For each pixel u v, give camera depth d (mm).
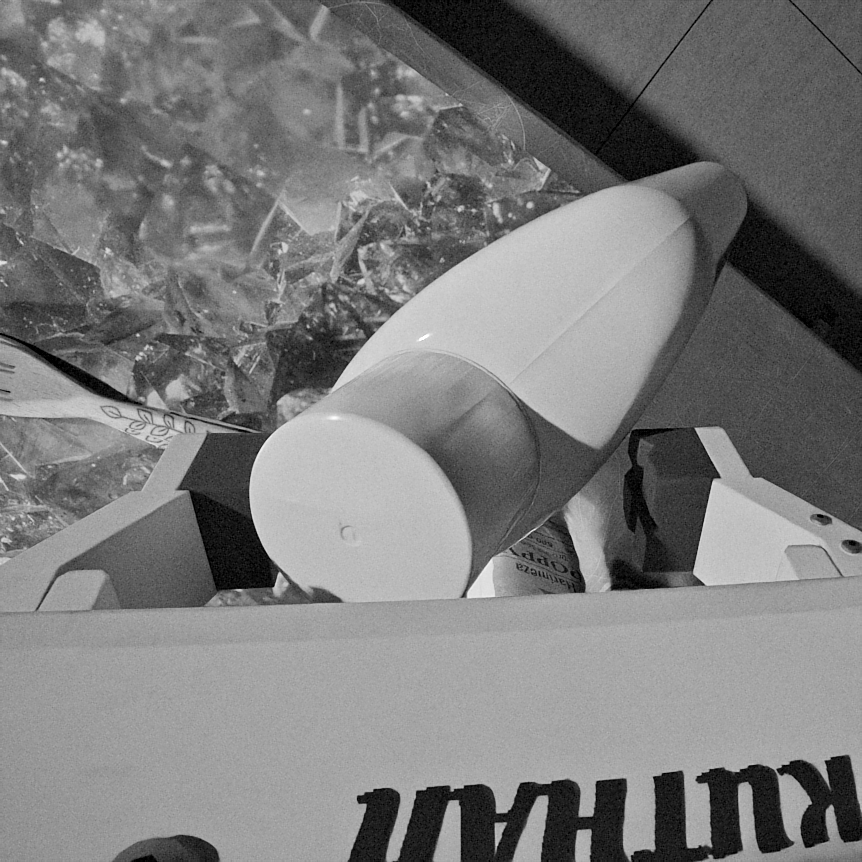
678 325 104
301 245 496
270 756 51
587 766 54
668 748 56
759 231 1416
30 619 59
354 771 51
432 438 86
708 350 594
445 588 90
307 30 434
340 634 62
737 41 1243
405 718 56
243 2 419
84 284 476
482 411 97
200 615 63
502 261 101
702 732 58
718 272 119
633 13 1193
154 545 87
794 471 665
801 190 1392
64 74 416
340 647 61
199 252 484
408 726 55
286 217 485
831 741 58
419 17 1136
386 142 476
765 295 583
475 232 515
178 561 91
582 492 634
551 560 580
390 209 497
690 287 103
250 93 445
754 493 103
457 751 54
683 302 102
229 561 98
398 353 105
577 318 101
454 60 462
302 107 455
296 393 544
